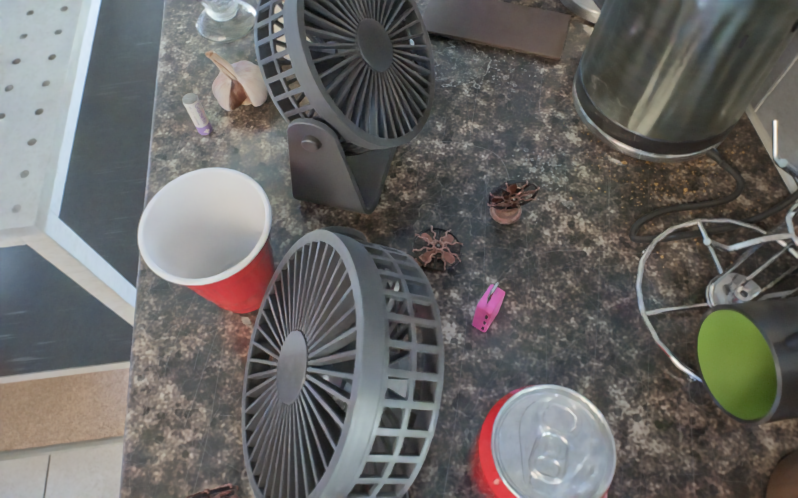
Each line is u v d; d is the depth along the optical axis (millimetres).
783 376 346
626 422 435
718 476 414
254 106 601
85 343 1195
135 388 461
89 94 1535
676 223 516
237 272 392
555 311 480
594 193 534
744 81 457
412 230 522
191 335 482
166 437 442
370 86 442
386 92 457
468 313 482
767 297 467
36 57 814
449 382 455
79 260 792
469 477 398
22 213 685
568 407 326
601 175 543
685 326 469
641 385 448
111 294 892
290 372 328
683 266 495
